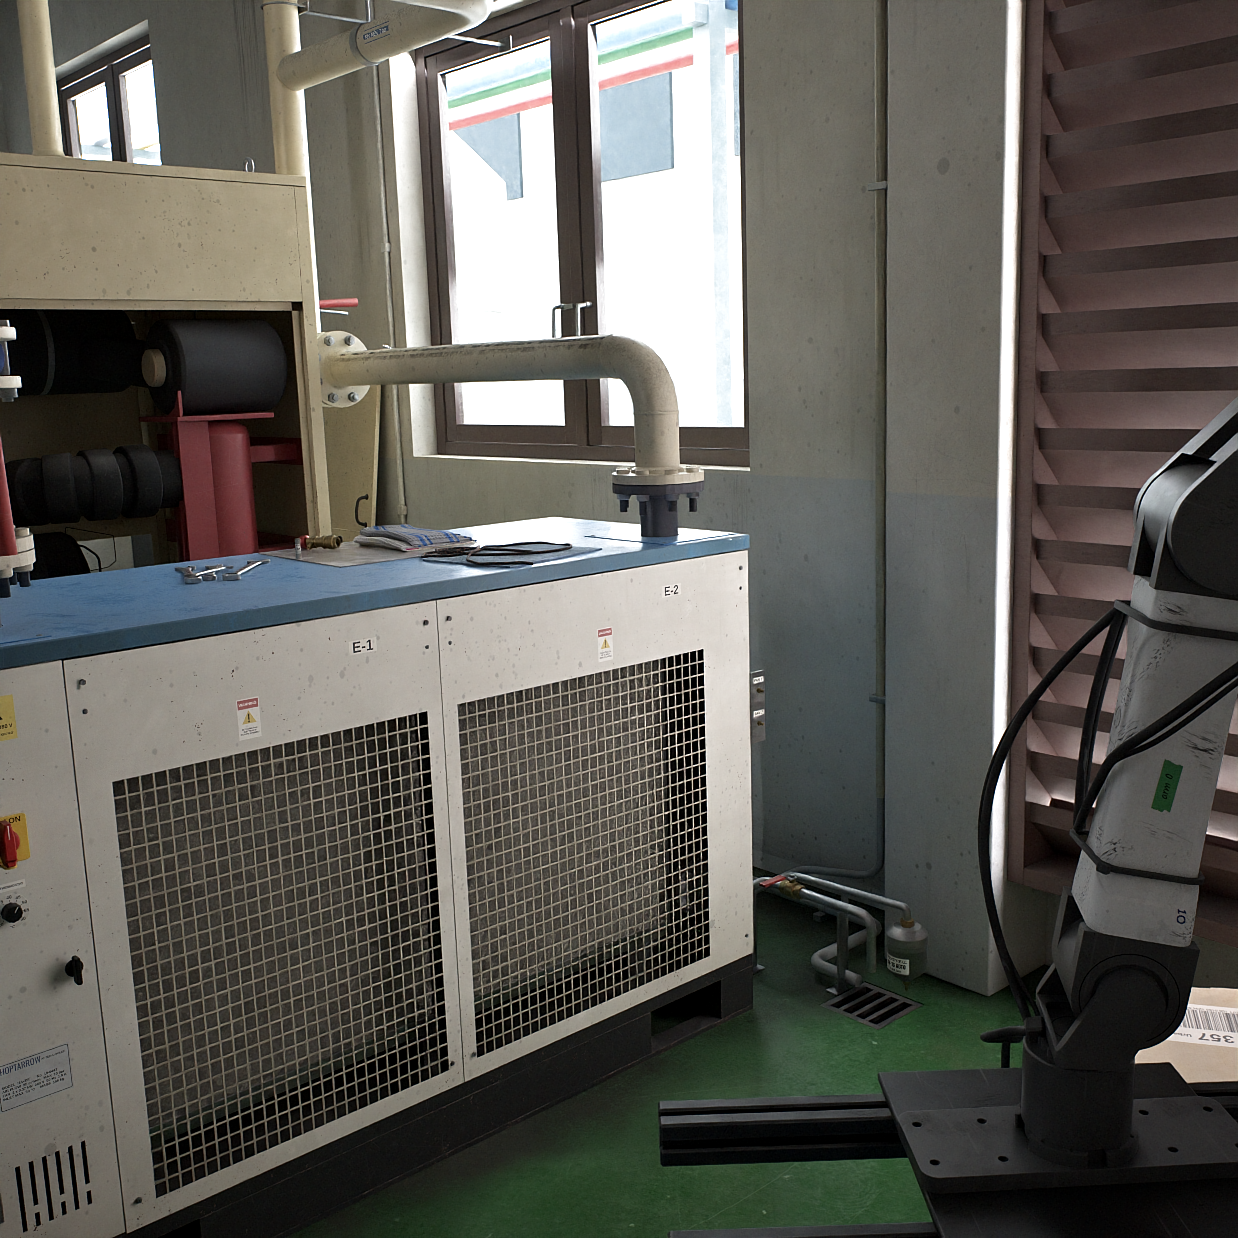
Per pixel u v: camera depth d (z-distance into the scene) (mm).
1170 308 2457
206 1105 2118
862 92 3066
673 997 2705
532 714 2373
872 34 3023
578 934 2509
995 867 2848
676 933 2837
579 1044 2546
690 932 2900
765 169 3311
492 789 2429
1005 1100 856
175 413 3179
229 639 1972
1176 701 719
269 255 3235
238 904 2032
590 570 2420
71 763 1838
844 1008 2868
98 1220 1941
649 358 2641
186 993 2075
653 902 2742
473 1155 2370
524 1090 2465
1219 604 697
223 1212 2077
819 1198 2214
